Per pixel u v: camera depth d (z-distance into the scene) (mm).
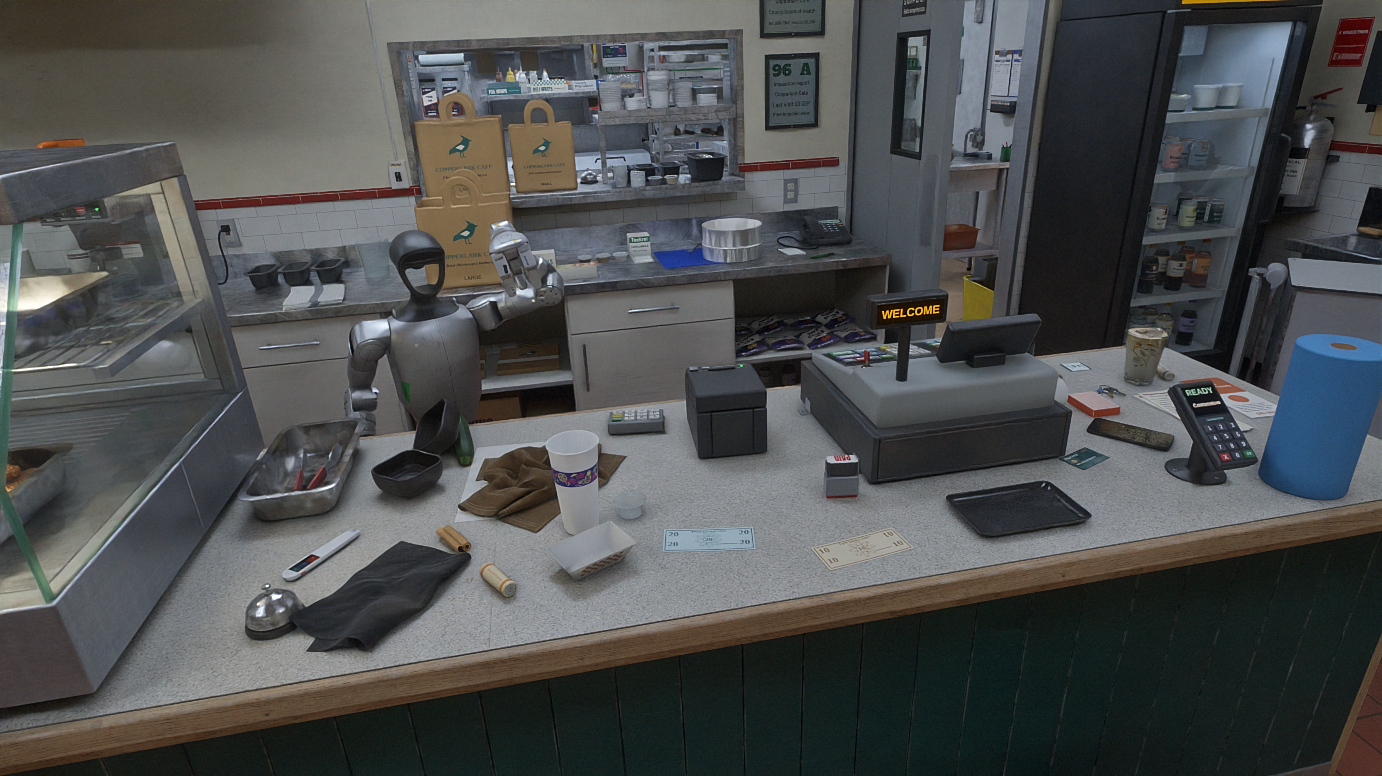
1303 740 1649
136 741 991
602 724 1234
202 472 1347
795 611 1131
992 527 1288
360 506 1444
